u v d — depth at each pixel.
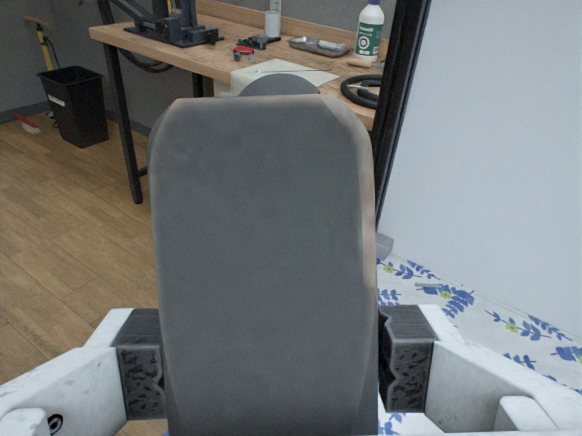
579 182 0.618
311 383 0.074
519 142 0.640
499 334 0.723
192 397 0.074
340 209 0.073
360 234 0.074
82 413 0.074
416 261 0.855
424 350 0.083
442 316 0.090
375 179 0.773
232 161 0.070
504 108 0.630
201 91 2.265
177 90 2.472
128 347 0.079
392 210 0.831
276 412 0.074
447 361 0.079
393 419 0.585
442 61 0.650
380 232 0.874
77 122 2.541
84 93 2.496
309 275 0.075
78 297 1.676
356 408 0.074
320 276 0.075
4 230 1.969
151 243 1.973
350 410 0.074
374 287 0.075
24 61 2.823
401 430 0.573
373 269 0.075
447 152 0.712
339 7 1.679
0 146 2.604
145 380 0.082
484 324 0.739
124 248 1.931
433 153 0.727
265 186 0.072
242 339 0.075
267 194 0.072
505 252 0.735
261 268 0.075
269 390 0.074
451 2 0.606
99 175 2.418
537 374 0.071
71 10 2.711
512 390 0.069
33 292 1.679
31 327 1.544
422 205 0.787
